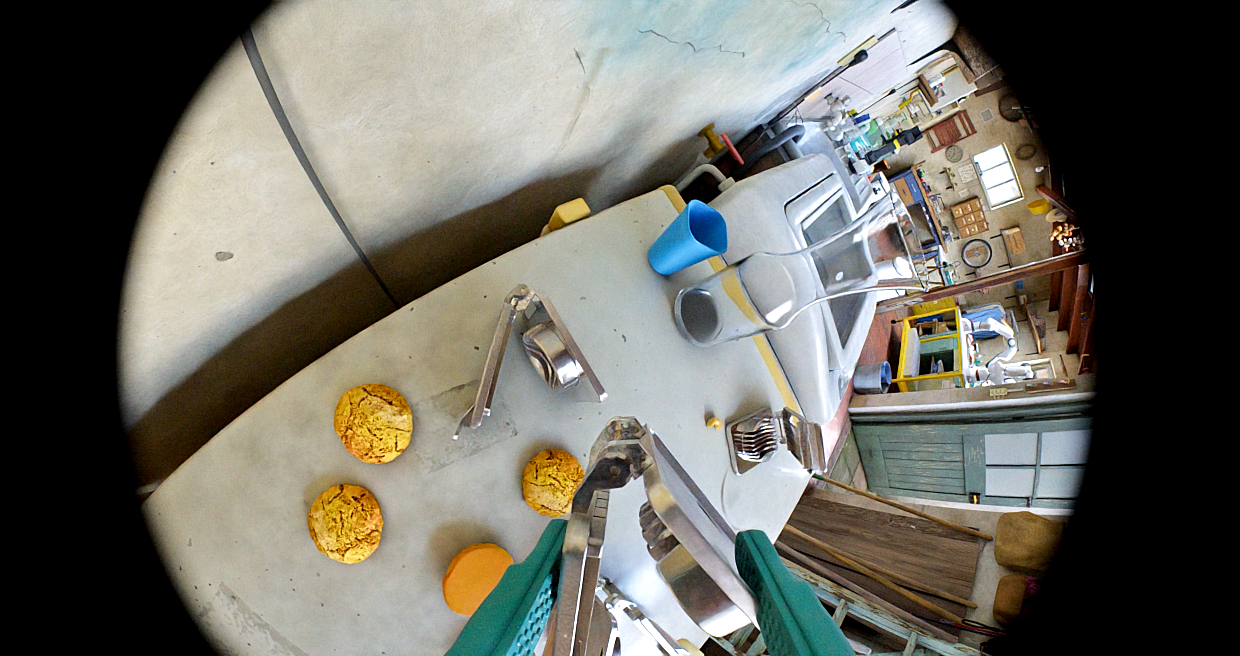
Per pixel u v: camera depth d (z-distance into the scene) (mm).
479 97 226
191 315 169
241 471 179
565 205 372
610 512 334
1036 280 2568
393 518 238
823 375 550
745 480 441
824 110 932
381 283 365
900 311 3797
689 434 401
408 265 423
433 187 305
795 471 506
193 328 180
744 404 460
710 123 592
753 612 79
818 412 596
